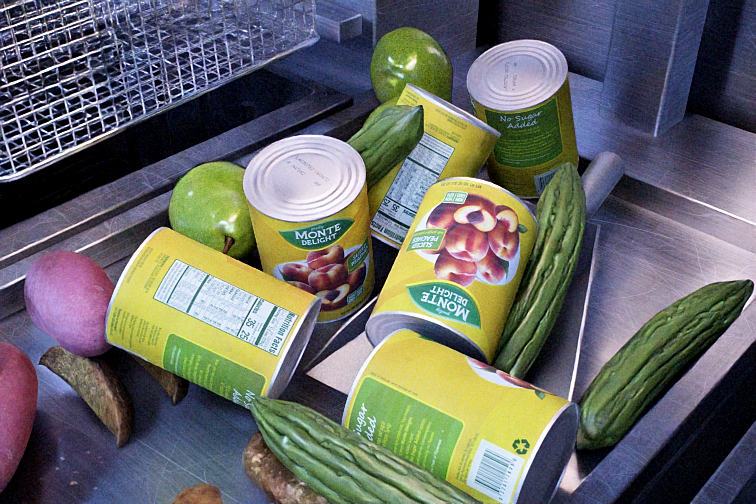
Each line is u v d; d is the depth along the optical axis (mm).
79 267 564
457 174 633
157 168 742
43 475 510
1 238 658
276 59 801
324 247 565
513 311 562
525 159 715
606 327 620
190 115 1031
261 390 507
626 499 485
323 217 546
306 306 519
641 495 506
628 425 516
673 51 747
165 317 507
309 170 573
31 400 510
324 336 609
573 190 619
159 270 512
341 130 809
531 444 438
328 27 831
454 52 944
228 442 531
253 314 507
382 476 438
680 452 537
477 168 645
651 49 758
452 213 544
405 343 490
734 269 677
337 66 891
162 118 1029
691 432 537
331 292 599
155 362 527
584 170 769
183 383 559
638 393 527
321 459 454
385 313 517
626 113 800
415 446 461
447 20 913
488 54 717
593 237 638
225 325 505
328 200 556
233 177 639
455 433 452
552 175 733
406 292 518
